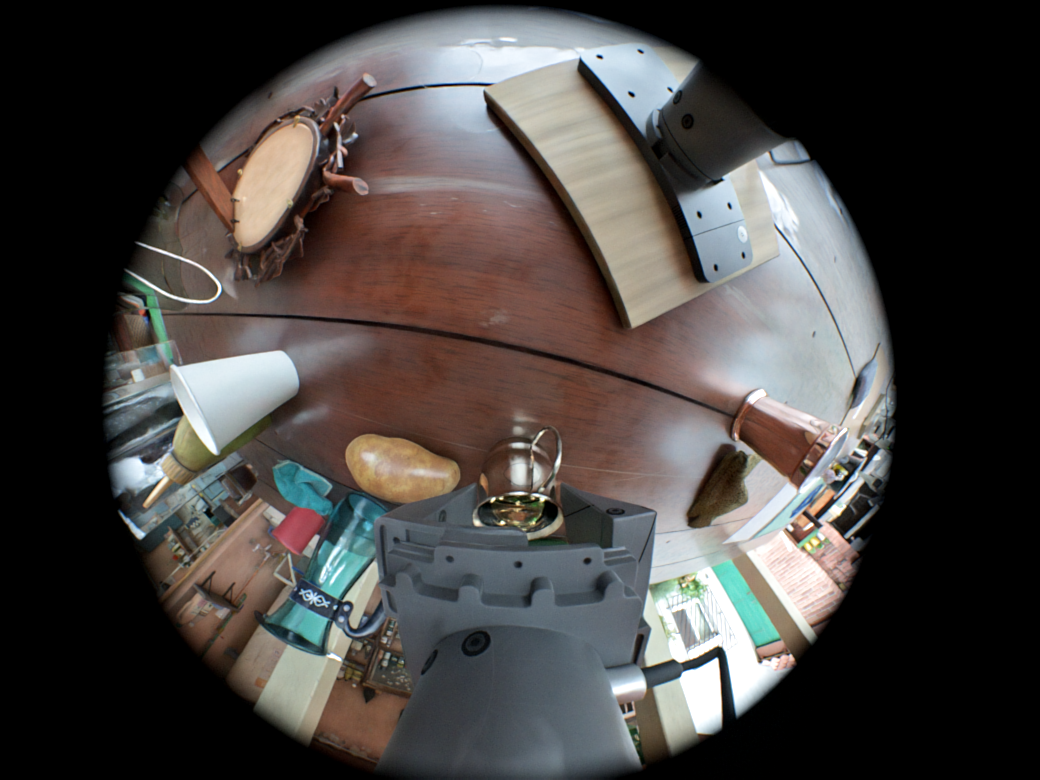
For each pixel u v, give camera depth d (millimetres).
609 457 176
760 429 113
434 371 150
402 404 165
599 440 168
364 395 164
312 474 228
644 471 184
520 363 143
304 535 254
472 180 89
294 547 223
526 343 138
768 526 314
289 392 153
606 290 116
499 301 126
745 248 65
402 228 104
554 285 119
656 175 64
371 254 112
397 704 558
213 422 68
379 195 91
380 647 961
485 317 131
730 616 1371
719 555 375
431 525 59
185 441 68
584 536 79
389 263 116
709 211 62
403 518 62
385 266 117
